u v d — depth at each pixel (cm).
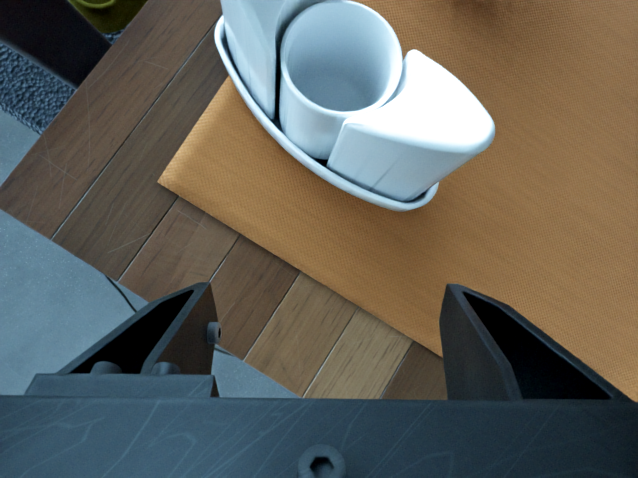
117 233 24.6
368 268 26.8
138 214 24.9
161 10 25.7
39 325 92.5
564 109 30.1
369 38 21.0
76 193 24.3
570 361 9.7
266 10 18.0
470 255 28.2
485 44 29.3
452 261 27.9
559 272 29.3
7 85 92.8
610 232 30.2
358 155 20.9
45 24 39.0
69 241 24.1
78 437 5.1
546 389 10.5
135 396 5.5
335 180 23.9
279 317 26.0
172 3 25.9
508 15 29.7
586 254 29.8
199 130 25.5
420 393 27.3
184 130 25.6
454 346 11.4
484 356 9.2
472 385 9.9
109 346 10.3
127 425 5.2
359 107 25.3
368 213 27.1
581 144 30.2
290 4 18.9
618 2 31.4
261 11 17.9
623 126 30.9
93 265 24.3
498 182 28.9
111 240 24.5
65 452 5.0
